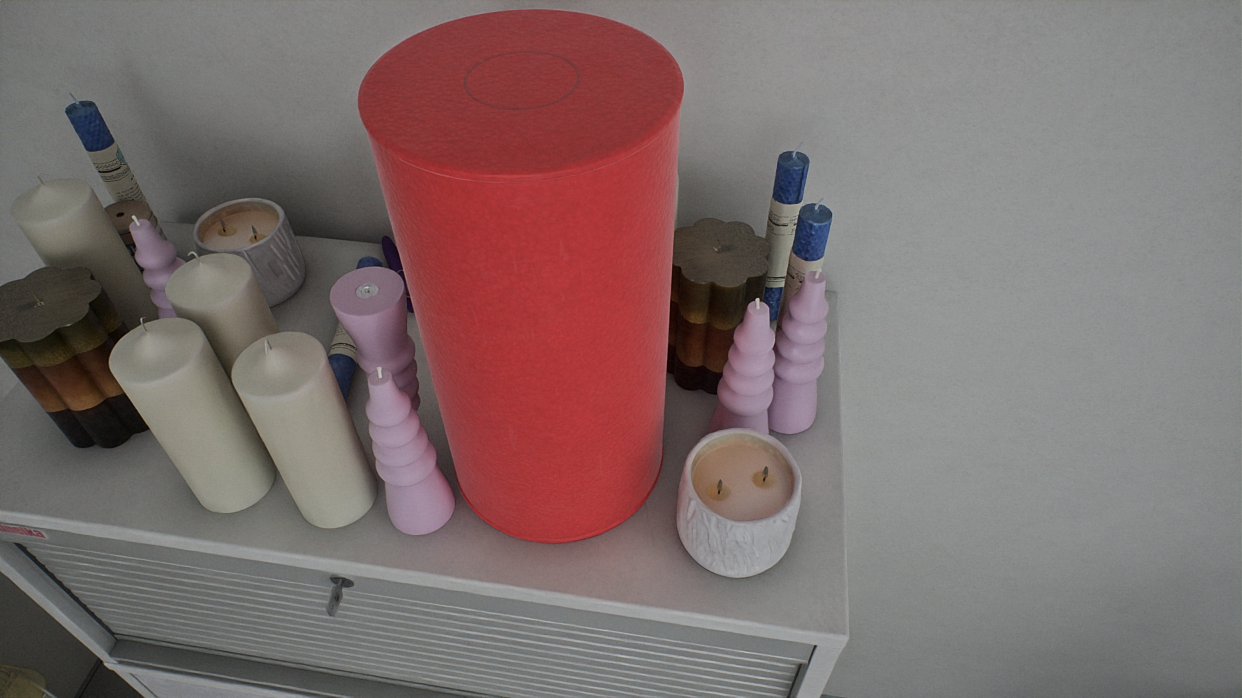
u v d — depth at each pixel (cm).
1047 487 118.0
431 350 59.7
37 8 87.1
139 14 85.7
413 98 49.2
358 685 97.3
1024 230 87.6
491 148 45.5
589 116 47.8
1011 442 112.3
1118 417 105.6
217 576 83.7
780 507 66.2
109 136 86.3
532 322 52.2
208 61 88.5
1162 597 133.7
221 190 101.8
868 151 83.8
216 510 73.9
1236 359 95.7
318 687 97.2
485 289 50.5
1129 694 159.6
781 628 66.8
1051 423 108.3
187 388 63.3
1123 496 116.8
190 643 99.1
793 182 77.5
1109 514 120.3
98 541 76.8
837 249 93.3
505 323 52.4
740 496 66.9
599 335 54.7
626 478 69.1
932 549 134.2
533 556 71.2
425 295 54.4
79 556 85.3
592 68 51.6
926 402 109.2
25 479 76.8
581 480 65.8
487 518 72.9
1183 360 97.0
